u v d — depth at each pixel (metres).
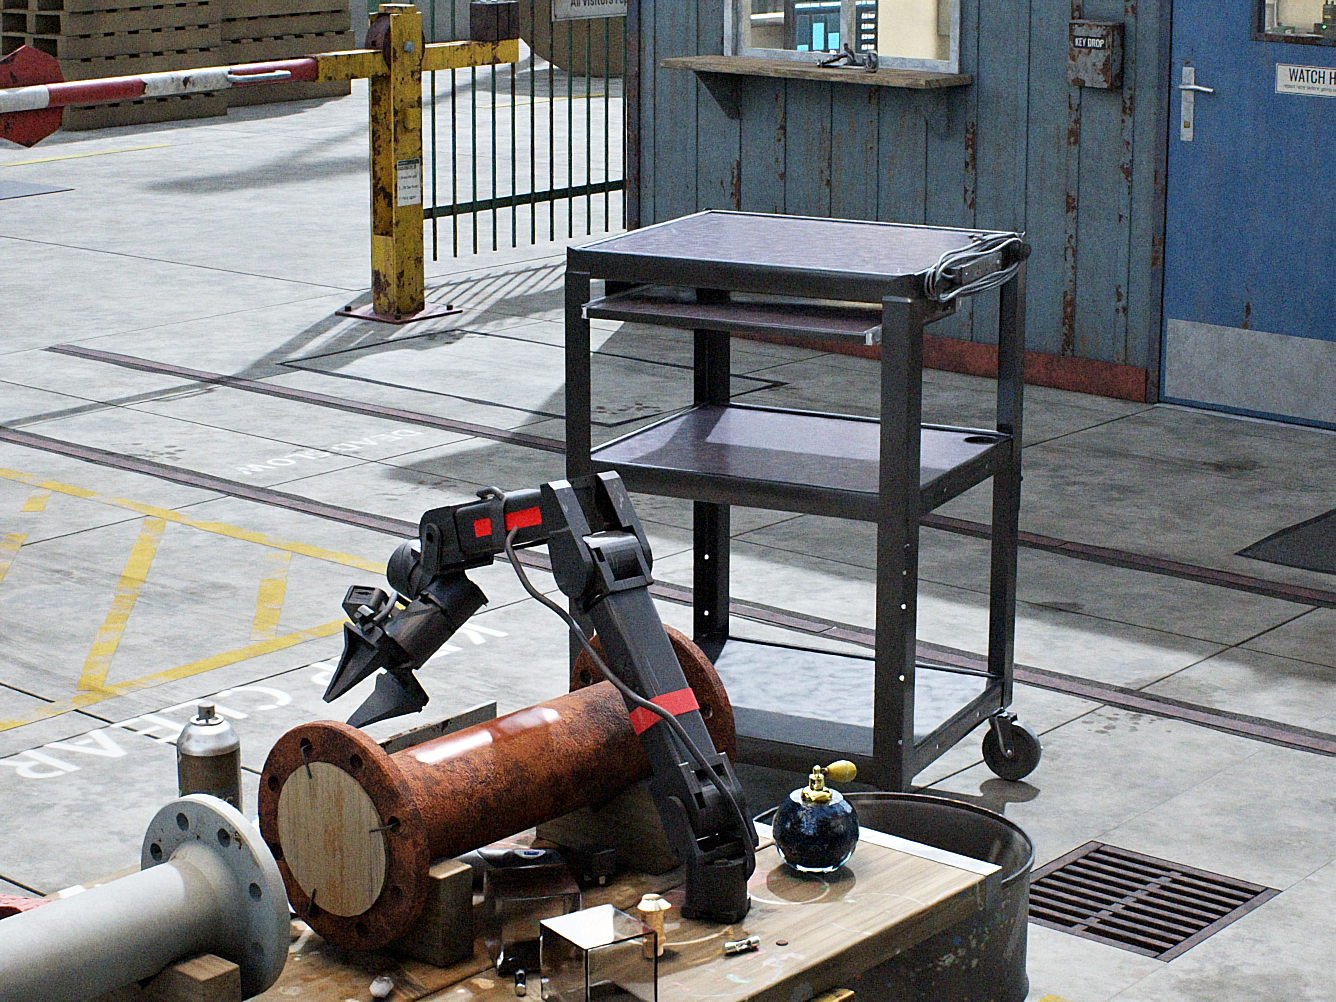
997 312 9.106
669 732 2.679
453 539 2.905
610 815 2.820
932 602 6.528
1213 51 8.402
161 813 2.451
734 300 4.924
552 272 11.233
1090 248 8.827
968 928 3.215
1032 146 8.899
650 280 4.837
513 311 10.344
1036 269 8.976
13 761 5.379
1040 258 8.958
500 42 10.425
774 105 9.554
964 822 3.490
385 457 7.980
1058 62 8.776
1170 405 8.725
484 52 10.367
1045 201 8.906
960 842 3.499
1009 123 8.941
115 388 8.939
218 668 5.991
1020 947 3.307
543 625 6.330
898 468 4.691
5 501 7.447
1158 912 4.668
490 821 2.627
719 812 2.666
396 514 7.329
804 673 5.334
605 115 11.655
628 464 4.937
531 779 2.665
